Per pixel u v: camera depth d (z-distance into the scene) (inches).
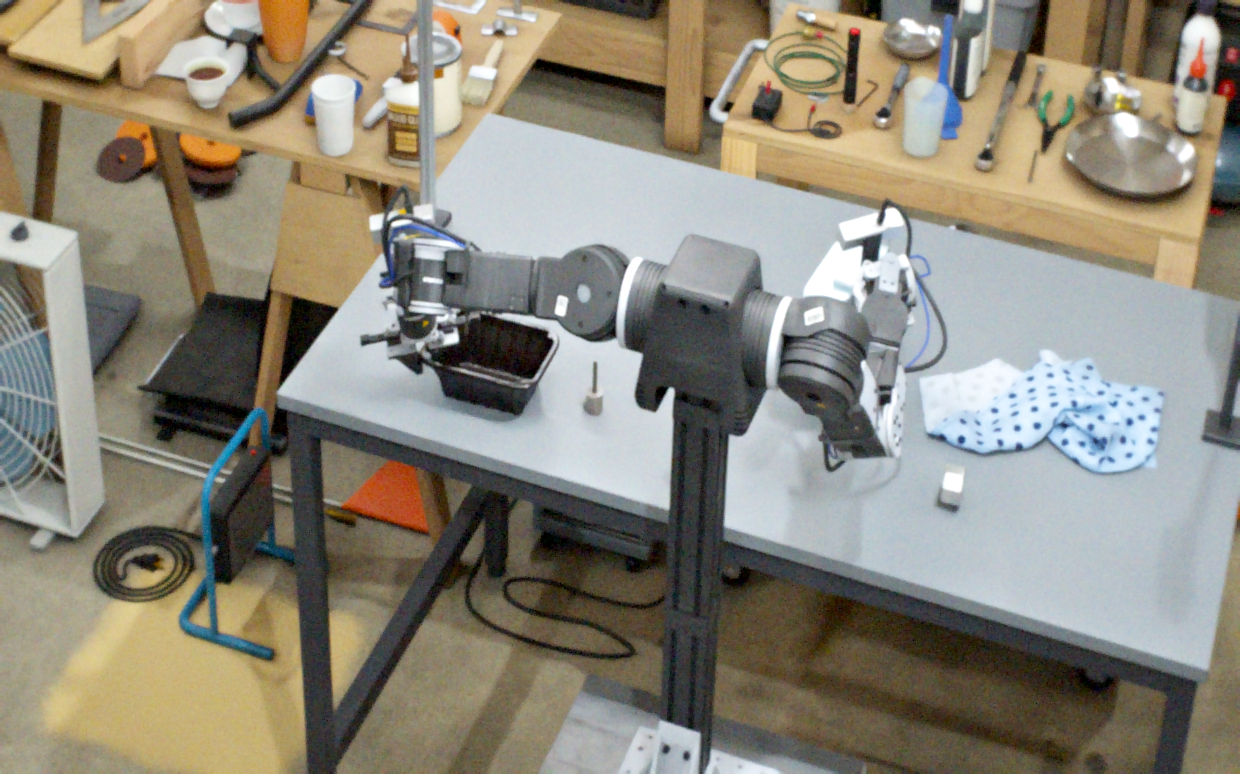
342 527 171.61
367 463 177.65
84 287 192.06
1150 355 132.23
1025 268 138.94
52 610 163.53
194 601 163.63
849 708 158.13
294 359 175.82
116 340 187.80
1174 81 204.06
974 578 116.51
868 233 118.40
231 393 181.54
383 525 171.93
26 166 210.14
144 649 160.60
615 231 140.78
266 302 171.31
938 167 145.33
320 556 132.92
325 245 155.61
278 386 175.56
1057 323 134.47
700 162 214.02
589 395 125.76
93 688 157.42
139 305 191.75
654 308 105.54
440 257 110.69
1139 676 113.98
